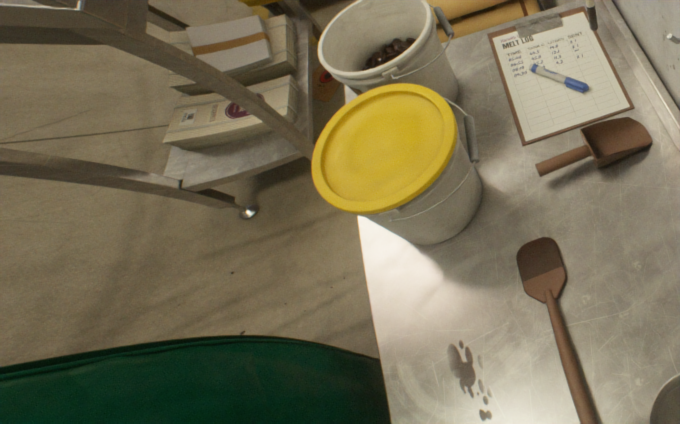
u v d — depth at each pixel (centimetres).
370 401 90.5
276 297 151.9
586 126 80.3
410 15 83.2
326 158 61.1
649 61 86.8
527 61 94.3
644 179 79.5
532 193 78.5
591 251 72.8
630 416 60.4
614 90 89.8
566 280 70.5
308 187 175.4
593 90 89.9
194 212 170.7
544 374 63.4
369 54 85.1
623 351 64.9
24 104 198.1
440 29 162.5
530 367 63.9
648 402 61.3
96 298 156.6
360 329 146.1
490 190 79.0
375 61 84.2
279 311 149.4
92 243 166.4
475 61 95.1
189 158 154.5
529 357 64.7
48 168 133.4
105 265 162.0
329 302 150.9
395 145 61.9
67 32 115.1
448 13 155.2
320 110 196.3
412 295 69.5
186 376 63.5
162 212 171.3
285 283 154.5
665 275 70.6
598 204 77.2
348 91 91.8
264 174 179.0
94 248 165.4
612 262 71.8
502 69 93.4
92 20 105.3
